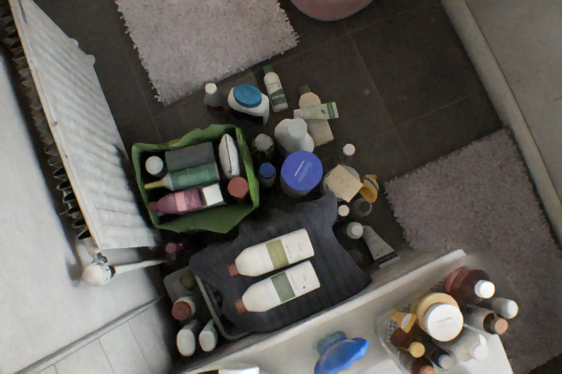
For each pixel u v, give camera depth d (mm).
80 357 778
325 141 1637
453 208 1652
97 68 1678
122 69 1679
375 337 1120
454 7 1649
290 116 1680
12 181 829
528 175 1634
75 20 1689
